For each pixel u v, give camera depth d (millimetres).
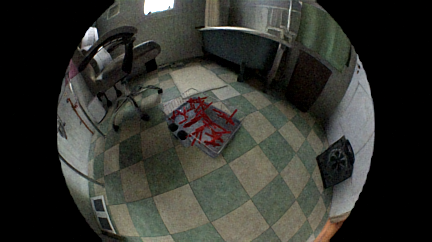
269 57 710
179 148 557
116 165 427
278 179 452
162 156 518
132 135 584
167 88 941
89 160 352
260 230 281
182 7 754
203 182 452
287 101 908
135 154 503
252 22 937
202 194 414
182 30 1153
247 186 441
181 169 485
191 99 770
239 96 876
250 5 674
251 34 583
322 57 430
